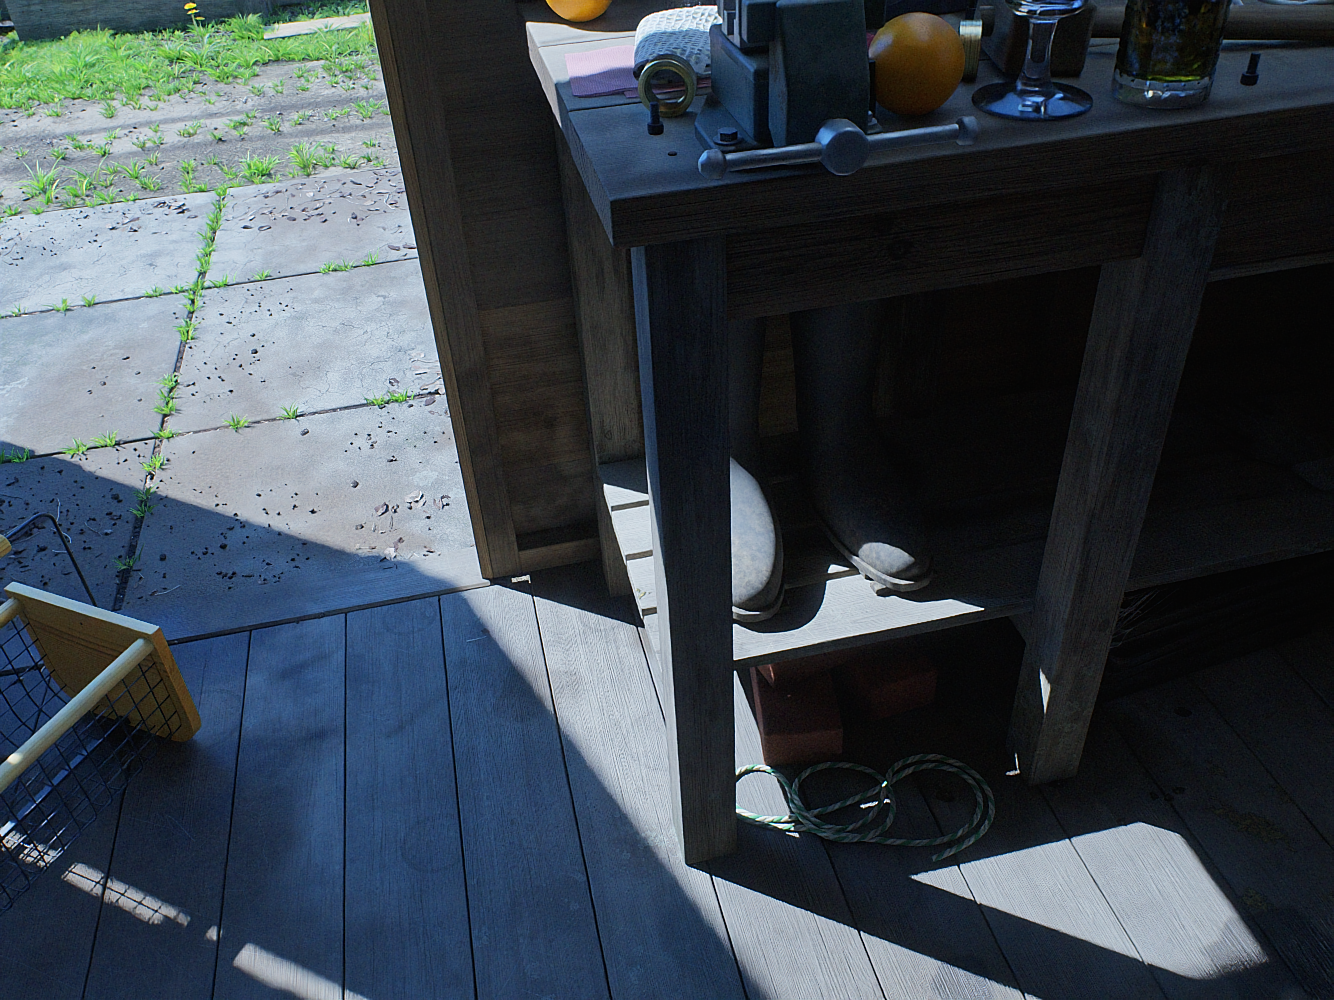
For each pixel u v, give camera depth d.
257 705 1.569
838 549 1.365
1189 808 1.356
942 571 1.340
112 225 2.983
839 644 1.265
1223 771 1.396
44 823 1.296
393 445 2.072
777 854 1.333
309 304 2.551
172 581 1.794
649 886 1.308
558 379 1.626
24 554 1.869
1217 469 1.473
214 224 2.937
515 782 1.439
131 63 4.186
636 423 1.532
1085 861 1.306
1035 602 1.284
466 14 1.312
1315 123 0.873
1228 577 1.519
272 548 1.848
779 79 0.747
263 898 1.321
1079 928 1.239
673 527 1.019
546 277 1.529
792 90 0.737
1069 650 1.251
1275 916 1.238
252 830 1.400
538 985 1.218
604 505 1.602
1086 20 0.913
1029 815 1.360
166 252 2.825
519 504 1.741
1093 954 1.214
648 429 0.997
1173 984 1.183
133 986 1.240
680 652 1.116
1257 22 0.958
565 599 1.712
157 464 2.050
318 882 1.335
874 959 1.222
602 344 1.448
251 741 1.516
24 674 1.642
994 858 1.315
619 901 1.294
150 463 2.059
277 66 4.115
